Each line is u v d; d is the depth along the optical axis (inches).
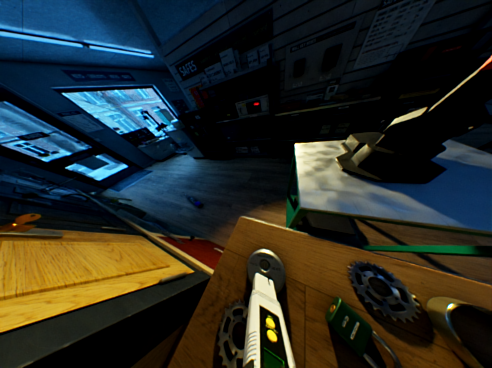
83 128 79.75
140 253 11.47
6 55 53.71
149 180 89.64
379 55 36.33
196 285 9.81
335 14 32.72
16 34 45.01
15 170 32.42
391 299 5.55
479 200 7.70
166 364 8.44
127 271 8.12
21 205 13.23
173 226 43.05
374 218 8.56
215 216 46.47
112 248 10.57
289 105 46.15
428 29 30.60
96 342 4.45
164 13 54.21
